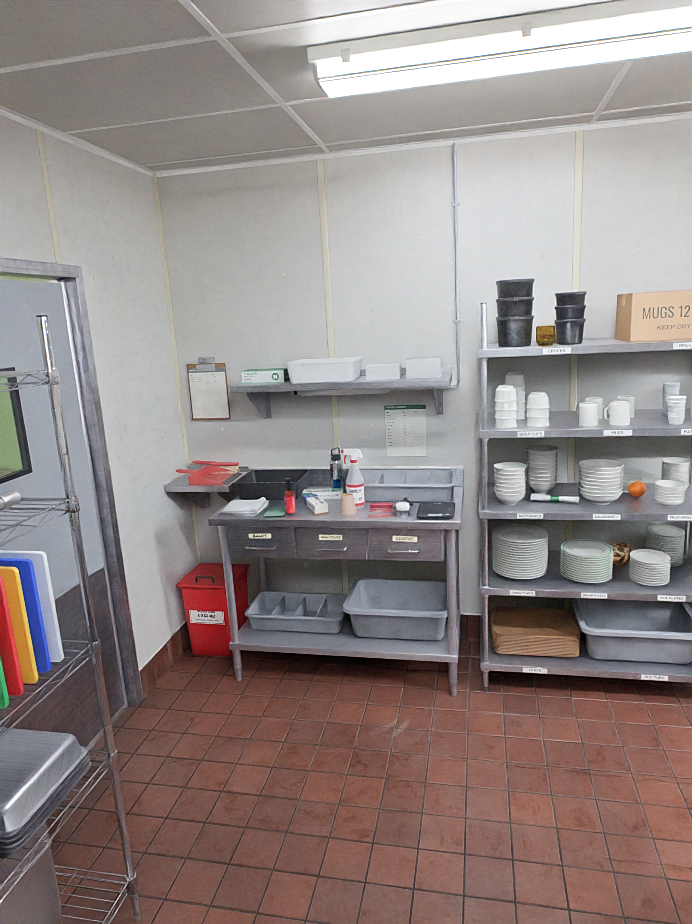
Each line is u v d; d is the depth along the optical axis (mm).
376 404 3326
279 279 3277
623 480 3063
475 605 3475
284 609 3496
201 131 2628
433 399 3260
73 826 2349
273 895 2021
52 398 1591
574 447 3172
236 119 2497
